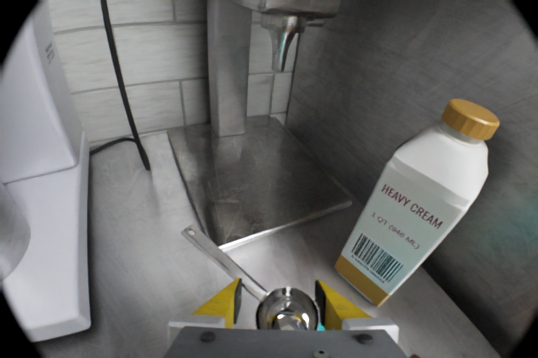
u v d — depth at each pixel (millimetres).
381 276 270
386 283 268
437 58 292
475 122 167
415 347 263
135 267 300
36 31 233
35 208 283
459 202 182
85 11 335
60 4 309
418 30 303
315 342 101
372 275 279
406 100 346
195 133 498
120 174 416
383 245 252
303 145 547
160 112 496
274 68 289
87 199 367
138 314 259
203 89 509
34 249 243
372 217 249
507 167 251
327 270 329
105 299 265
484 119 168
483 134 171
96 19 349
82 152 378
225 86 432
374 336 105
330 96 484
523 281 250
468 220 304
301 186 416
